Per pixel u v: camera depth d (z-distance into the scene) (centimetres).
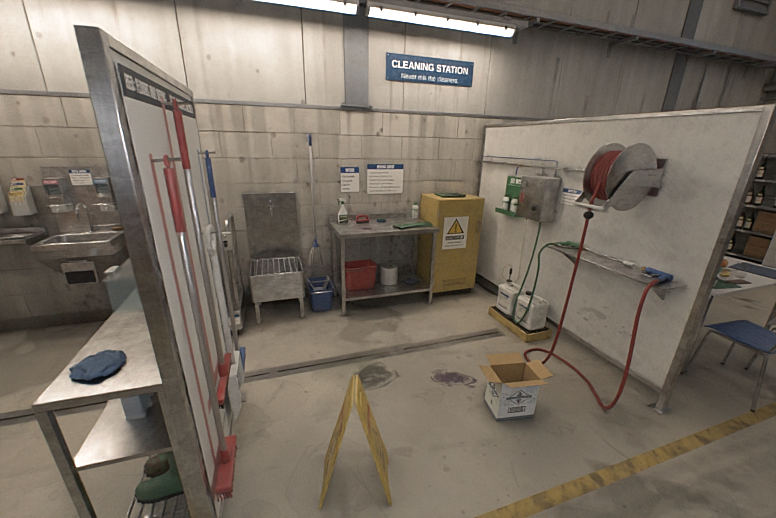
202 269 137.3
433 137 372.4
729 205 183.1
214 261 159.8
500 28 318.0
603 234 257.1
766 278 266.5
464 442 201.1
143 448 120.9
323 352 284.9
